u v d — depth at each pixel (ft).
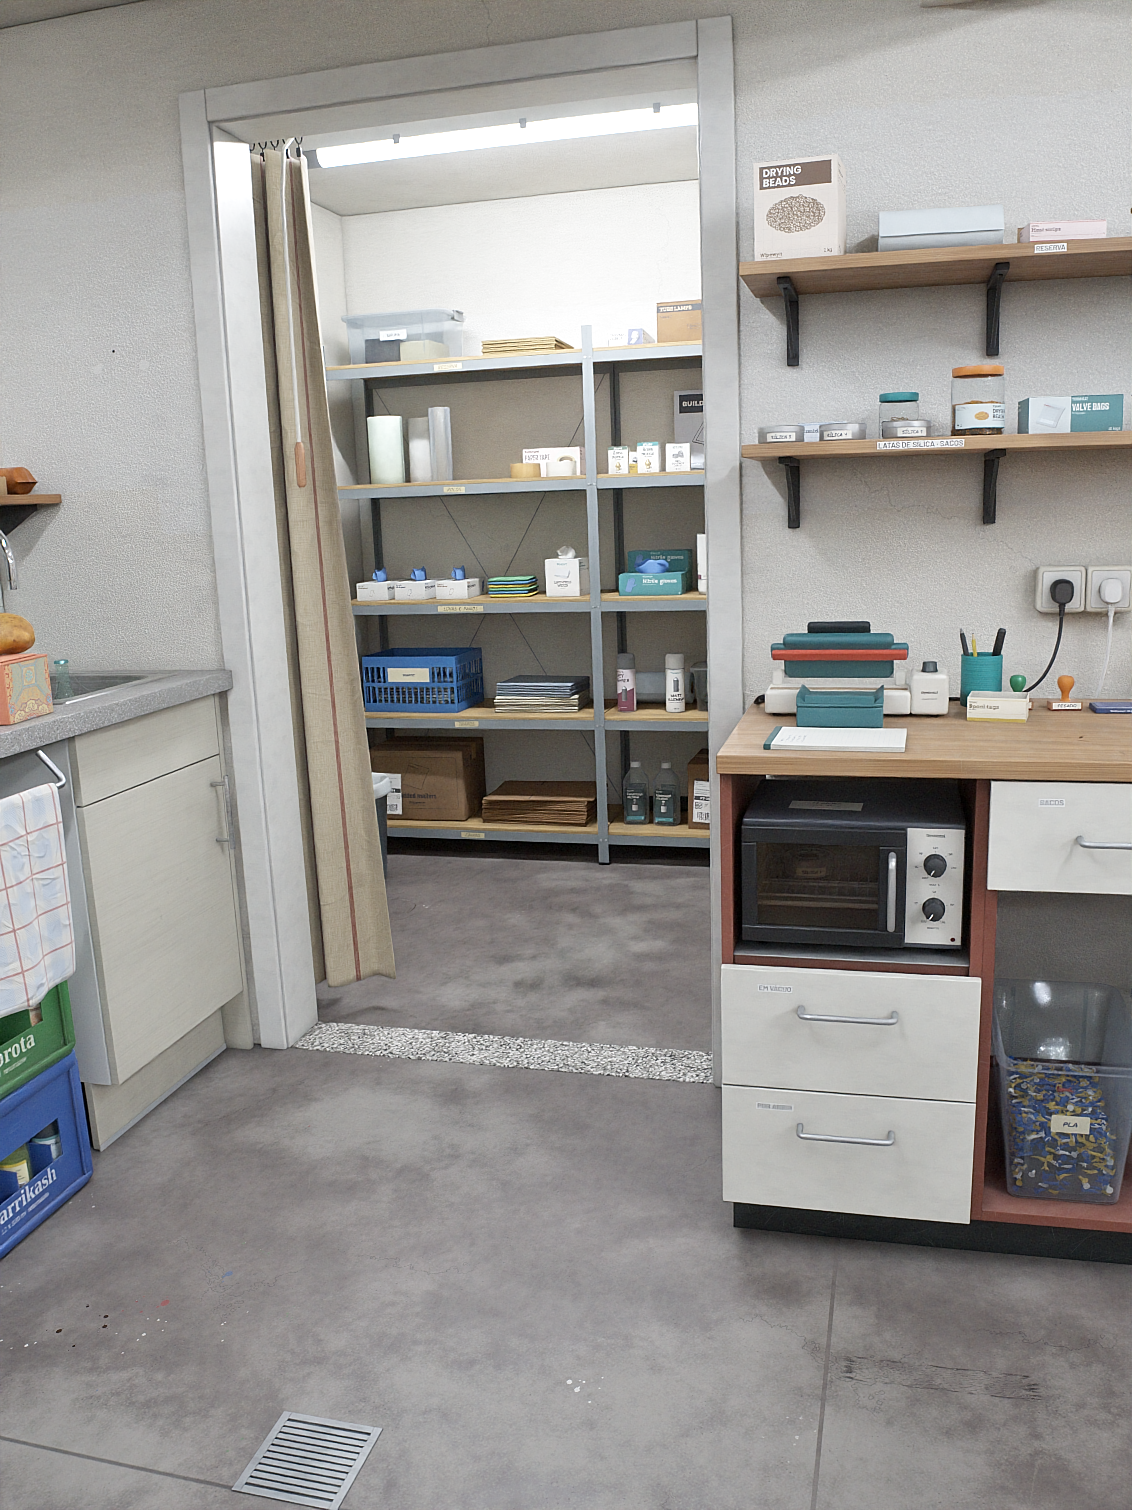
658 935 11.575
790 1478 5.024
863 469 7.474
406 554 15.086
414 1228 6.959
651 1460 5.159
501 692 14.078
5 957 6.227
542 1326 6.070
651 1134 7.922
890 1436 5.230
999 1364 5.641
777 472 7.606
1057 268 6.623
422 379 14.518
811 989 6.209
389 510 15.022
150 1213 7.174
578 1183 7.374
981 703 6.670
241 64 7.901
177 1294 6.399
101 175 8.306
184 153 8.078
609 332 12.773
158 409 8.564
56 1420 5.472
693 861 13.897
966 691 7.108
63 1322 6.177
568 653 14.834
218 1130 8.151
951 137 6.958
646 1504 4.920
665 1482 5.033
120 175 8.272
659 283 13.665
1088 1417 5.267
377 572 14.359
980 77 6.851
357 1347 5.951
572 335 14.027
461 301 14.262
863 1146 6.316
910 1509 4.826
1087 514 7.205
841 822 6.160
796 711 6.597
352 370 13.419
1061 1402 5.370
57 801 6.614
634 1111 8.234
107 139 8.241
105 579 8.953
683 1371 5.706
